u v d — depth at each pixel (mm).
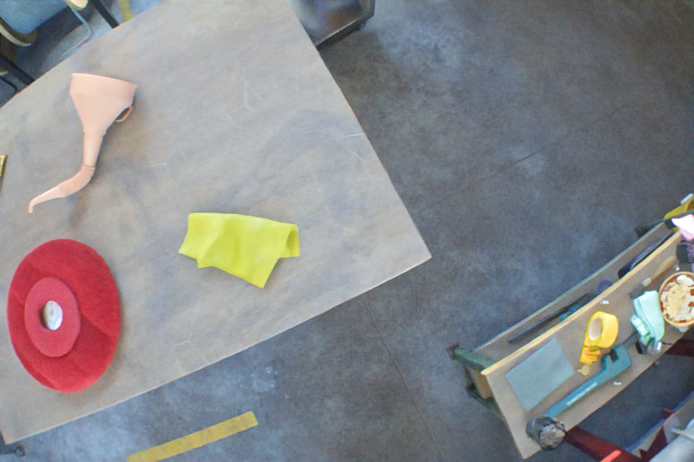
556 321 1225
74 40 1774
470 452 1331
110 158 772
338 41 1681
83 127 791
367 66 1650
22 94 826
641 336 837
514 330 1227
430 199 1527
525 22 1682
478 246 1485
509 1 1709
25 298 678
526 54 1644
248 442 1371
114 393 677
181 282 716
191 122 779
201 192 748
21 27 1414
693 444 556
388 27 1688
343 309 1459
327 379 1411
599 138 1554
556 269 1454
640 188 1502
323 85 783
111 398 675
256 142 764
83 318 670
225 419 1391
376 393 1394
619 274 1223
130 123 786
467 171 1544
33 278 687
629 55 1640
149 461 1357
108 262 728
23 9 1333
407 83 1628
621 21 1685
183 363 686
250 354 1438
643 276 892
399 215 726
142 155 769
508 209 1508
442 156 1559
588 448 1042
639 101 1587
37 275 686
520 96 1602
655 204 1485
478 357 1123
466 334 1423
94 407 672
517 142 1561
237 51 808
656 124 1561
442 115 1594
